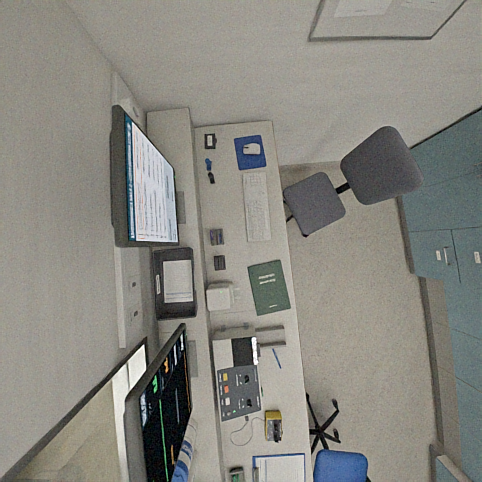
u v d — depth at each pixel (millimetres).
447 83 776
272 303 823
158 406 401
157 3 442
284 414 792
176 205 689
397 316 1557
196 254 721
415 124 1104
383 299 1572
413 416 1475
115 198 354
